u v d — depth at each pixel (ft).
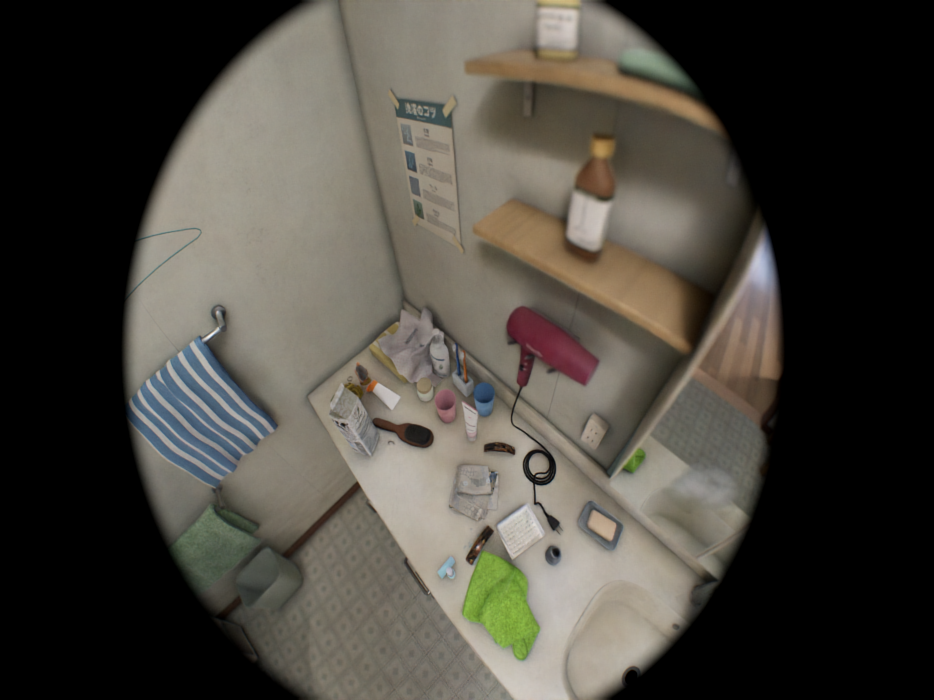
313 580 4.660
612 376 2.011
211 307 2.470
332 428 3.400
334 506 5.216
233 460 2.963
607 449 2.446
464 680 3.728
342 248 3.200
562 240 1.566
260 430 3.112
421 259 3.260
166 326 2.227
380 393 3.474
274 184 2.425
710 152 0.977
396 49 1.922
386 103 2.328
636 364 1.803
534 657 2.034
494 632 2.127
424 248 3.089
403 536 2.668
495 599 2.214
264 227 2.526
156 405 2.141
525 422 3.207
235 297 2.598
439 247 2.862
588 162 1.201
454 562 2.468
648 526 2.407
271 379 3.256
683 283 1.295
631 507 2.474
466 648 3.972
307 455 4.200
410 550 2.593
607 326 1.839
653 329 1.187
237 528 3.369
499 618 2.180
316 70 2.218
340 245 3.167
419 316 3.992
